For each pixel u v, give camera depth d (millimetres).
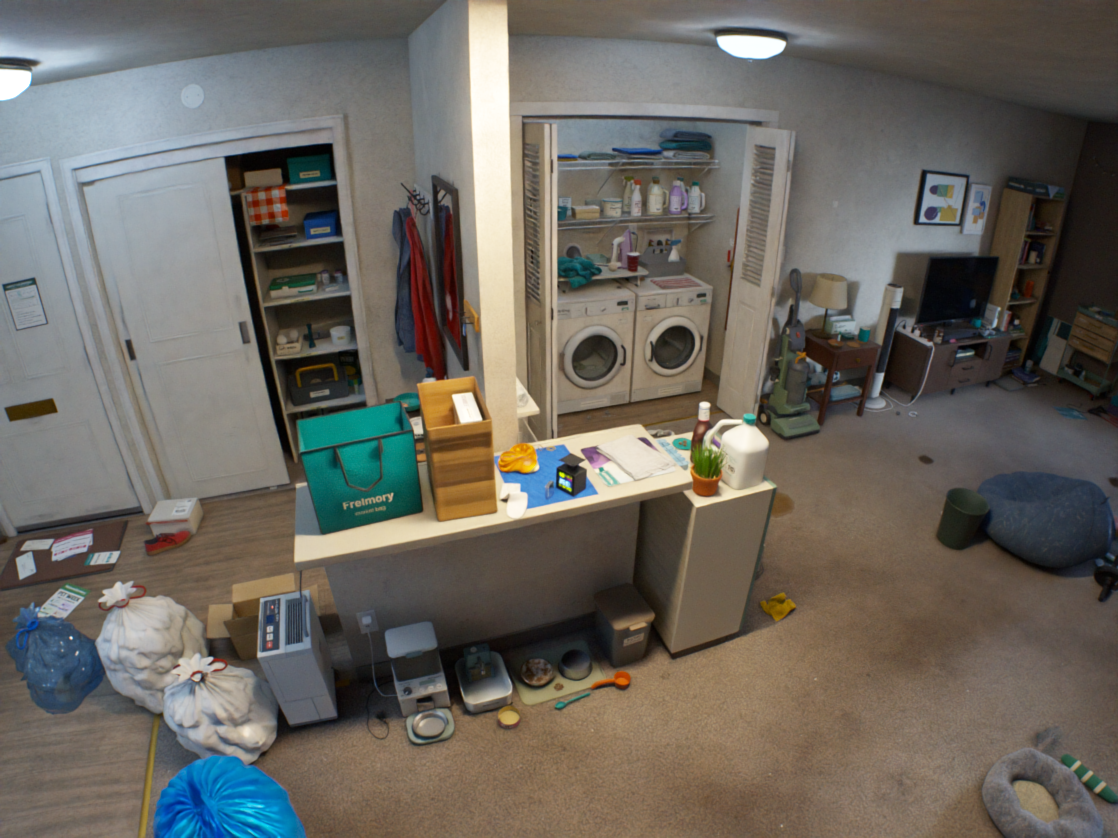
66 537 3068
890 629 2572
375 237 3093
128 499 3267
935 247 4404
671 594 2393
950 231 4382
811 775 1979
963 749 1980
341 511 1793
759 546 2322
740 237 3836
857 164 3812
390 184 2990
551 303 3282
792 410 4043
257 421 3371
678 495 2209
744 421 2119
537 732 2202
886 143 3804
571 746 2147
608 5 1901
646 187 4534
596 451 2220
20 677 2202
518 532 2293
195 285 2911
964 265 4316
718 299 4588
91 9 1132
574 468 1975
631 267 4150
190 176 2657
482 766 2070
